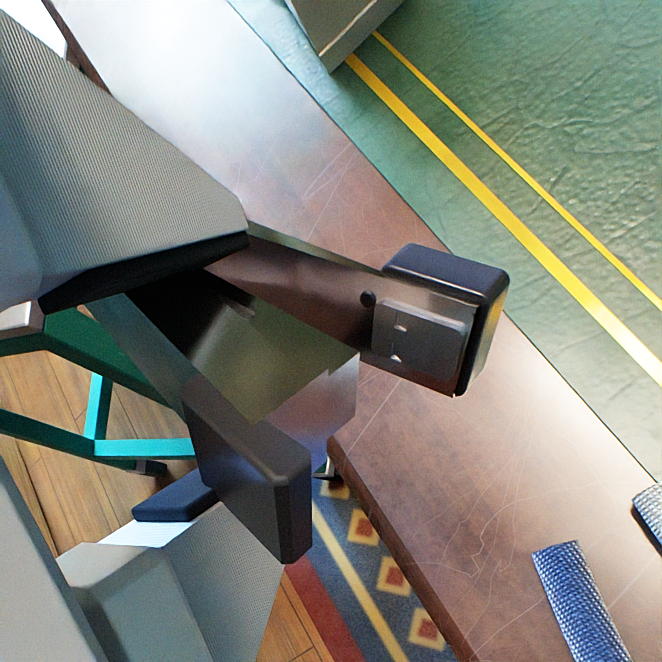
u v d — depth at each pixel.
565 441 0.137
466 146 0.156
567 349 0.138
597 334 0.135
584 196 0.139
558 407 0.138
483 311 0.068
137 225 0.062
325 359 0.068
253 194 0.195
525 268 0.145
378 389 0.164
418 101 0.165
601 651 0.120
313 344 0.069
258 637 0.079
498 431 0.145
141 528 0.075
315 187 0.182
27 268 0.051
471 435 0.149
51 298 0.065
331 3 0.165
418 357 0.077
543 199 0.144
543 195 0.144
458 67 0.159
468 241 0.153
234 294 0.077
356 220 0.173
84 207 0.057
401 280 0.072
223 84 0.208
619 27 0.139
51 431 0.960
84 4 0.258
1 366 1.579
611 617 0.128
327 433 0.074
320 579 0.995
